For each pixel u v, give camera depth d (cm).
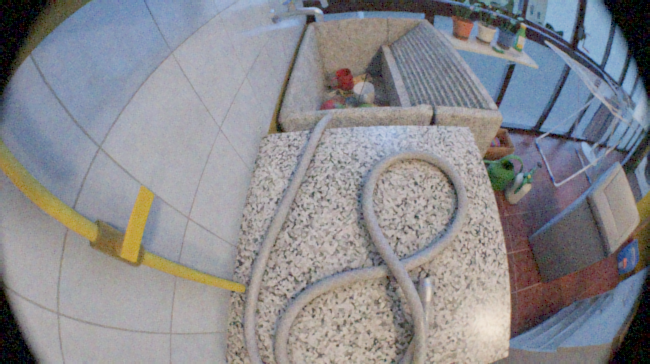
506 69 96.4
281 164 42.7
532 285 82.7
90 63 8.3
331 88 114.1
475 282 26.1
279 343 25.4
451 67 60.4
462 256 28.6
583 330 19.8
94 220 10.9
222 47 29.6
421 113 48.5
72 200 8.6
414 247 31.0
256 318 29.1
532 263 89.3
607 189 32.3
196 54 23.7
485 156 131.3
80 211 9.5
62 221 6.4
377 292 28.7
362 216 34.9
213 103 29.5
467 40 78.5
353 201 36.4
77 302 6.9
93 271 9.8
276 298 30.4
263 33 44.9
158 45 16.4
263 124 48.3
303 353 25.6
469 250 28.7
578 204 52.2
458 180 33.0
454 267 28.1
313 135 42.0
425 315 24.0
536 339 47.5
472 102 51.3
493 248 27.8
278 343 25.4
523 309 77.5
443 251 29.7
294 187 37.7
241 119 38.4
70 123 7.9
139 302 14.3
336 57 107.5
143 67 15.2
